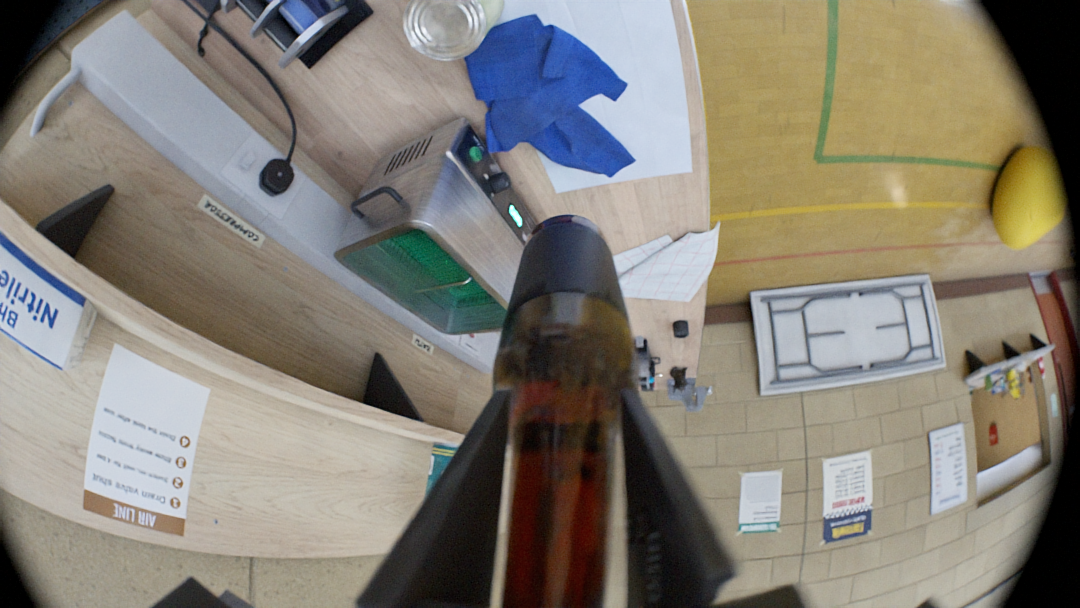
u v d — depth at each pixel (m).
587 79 0.325
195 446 0.272
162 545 0.193
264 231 0.391
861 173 0.957
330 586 0.410
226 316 0.339
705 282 0.675
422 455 0.665
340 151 0.455
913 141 0.646
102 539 0.115
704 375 2.183
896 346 1.395
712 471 1.872
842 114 0.767
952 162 0.555
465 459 0.060
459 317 0.576
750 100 0.907
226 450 0.312
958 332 1.072
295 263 0.447
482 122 0.404
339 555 0.430
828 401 1.635
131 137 0.180
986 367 0.707
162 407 0.240
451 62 0.321
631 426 0.080
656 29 0.250
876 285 1.554
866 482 1.247
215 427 0.304
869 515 1.132
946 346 1.133
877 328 1.498
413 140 0.438
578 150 0.424
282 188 0.360
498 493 0.082
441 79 0.344
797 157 1.052
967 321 1.020
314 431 0.449
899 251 1.248
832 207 1.211
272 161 0.340
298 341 0.445
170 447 0.239
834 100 0.735
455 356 0.812
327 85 0.340
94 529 0.110
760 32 0.649
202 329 0.305
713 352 2.217
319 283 0.488
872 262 1.438
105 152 0.150
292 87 0.333
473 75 0.323
